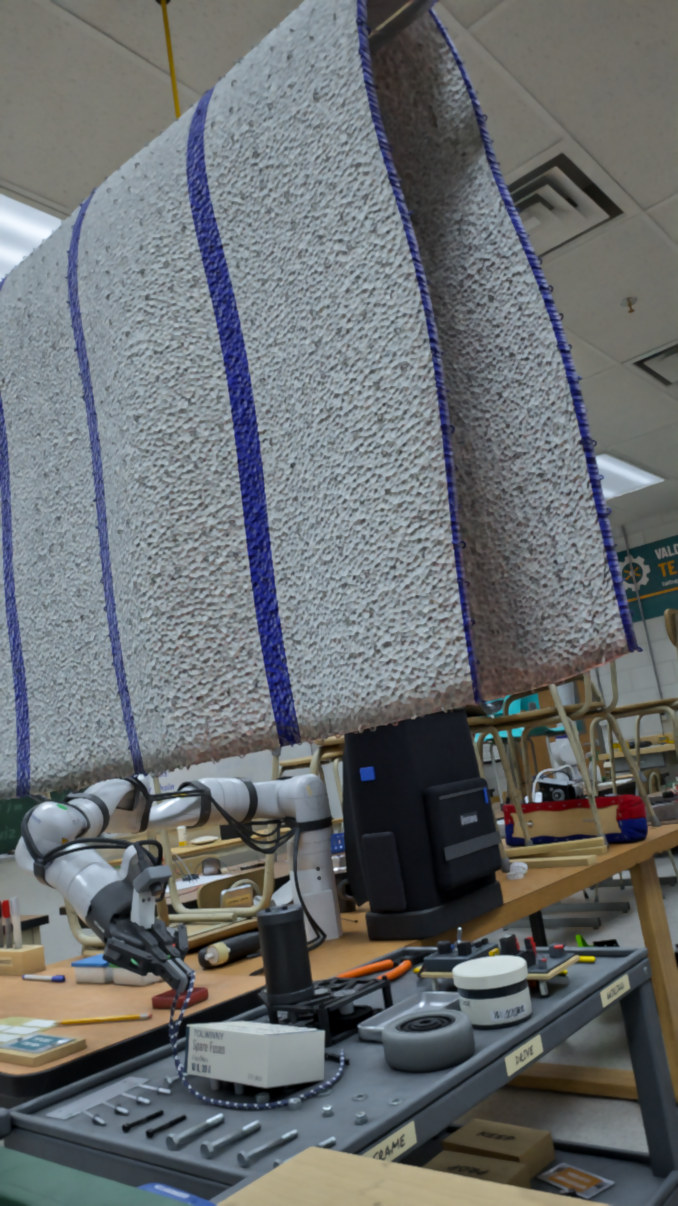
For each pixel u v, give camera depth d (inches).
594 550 10.99
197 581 12.19
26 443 16.08
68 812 49.33
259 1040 35.98
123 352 13.11
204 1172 29.26
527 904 75.64
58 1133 34.91
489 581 12.06
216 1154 31.18
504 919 72.40
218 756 11.93
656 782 227.08
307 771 295.11
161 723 12.34
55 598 15.12
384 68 13.31
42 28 81.70
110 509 13.65
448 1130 56.85
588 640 11.09
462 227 12.69
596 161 113.33
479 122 12.53
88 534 14.48
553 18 89.68
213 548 12.22
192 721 12.05
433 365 10.06
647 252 137.15
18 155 97.10
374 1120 32.11
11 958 70.06
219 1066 37.17
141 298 13.06
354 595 10.71
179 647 12.15
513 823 114.73
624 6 89.42
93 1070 43.49
